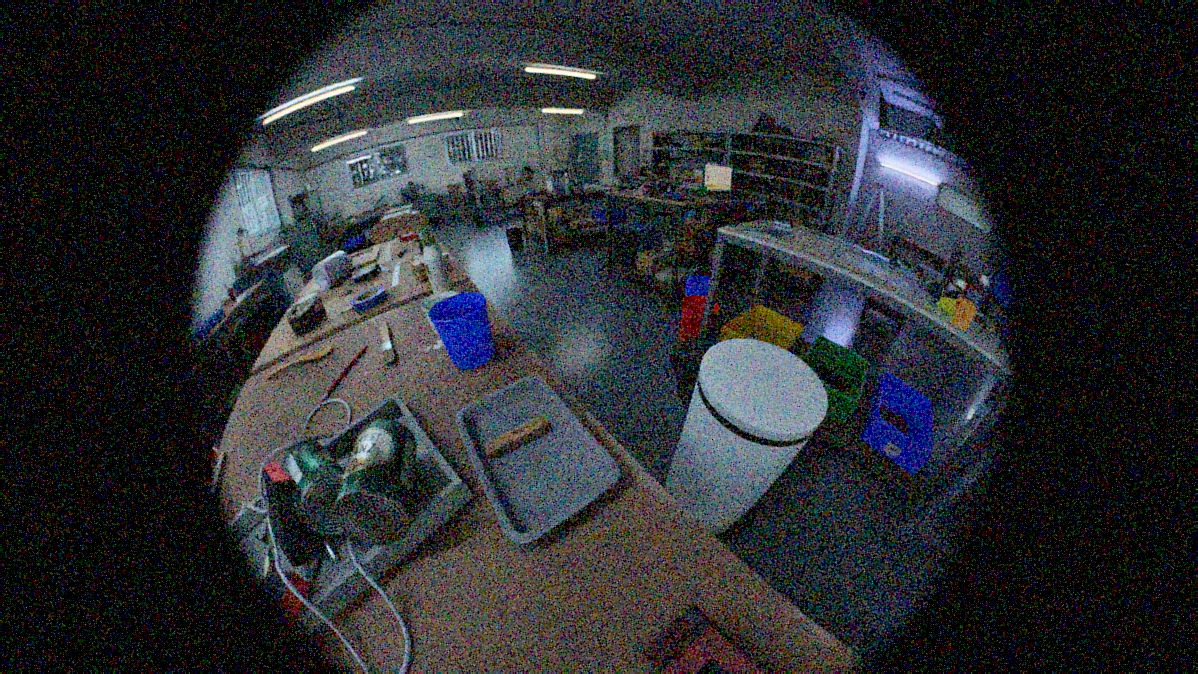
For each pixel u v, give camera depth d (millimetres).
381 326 540
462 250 4042
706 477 703
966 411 1088
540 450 311
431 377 419
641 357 1797
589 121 7047
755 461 572
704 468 696
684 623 164
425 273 764
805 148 3385
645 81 3579
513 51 2347
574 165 8442
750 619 160
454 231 5382
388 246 1273
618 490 275
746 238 1113
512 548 224
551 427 339
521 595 189
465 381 412
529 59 2517
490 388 400
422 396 384
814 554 766
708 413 625
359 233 5645
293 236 2634
